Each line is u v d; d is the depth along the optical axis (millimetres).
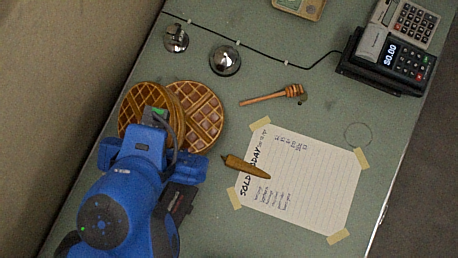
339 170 987
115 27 868
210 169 988
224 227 965
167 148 756
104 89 949
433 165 1748
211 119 897
